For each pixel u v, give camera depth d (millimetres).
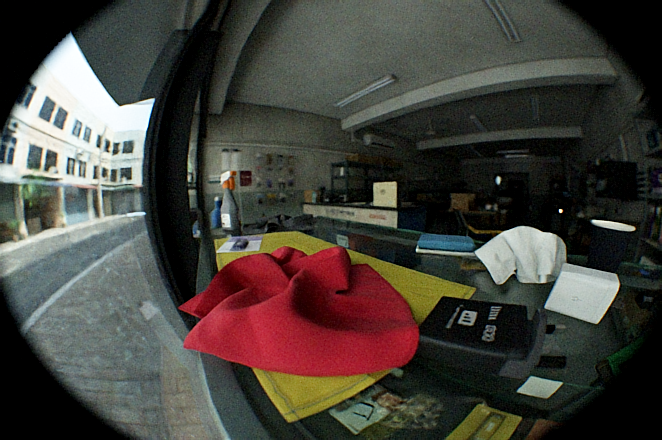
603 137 844
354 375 76
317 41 1177
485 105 2230
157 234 503
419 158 5409
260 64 1493
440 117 3133
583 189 2031
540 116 1944
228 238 437
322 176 3529
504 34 564
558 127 2021
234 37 775
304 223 602
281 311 99
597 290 50
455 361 64
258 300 157
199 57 468
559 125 1946
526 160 5151
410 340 83
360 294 166
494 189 6595
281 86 2100
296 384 68
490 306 92
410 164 5101
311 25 916
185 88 496
